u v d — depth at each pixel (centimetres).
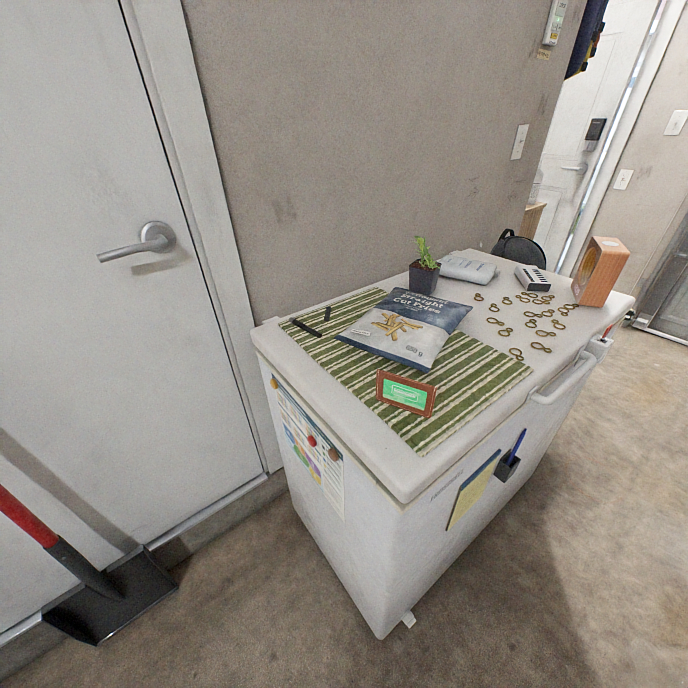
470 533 102.5
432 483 50.0
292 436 83.0
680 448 146.9
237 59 59.9
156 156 59.3
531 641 94.9
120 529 93.8
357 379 60.9
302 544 117.9
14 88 46.0
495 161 120.9
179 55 53.9
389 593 70.1
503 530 120.2
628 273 222.1
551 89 121.3
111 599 94.1
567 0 102.1
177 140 59.0
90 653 95.2
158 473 92.8
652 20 169.0
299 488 102.2
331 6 65.2
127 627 99.9
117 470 84.3
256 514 127.3
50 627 92.4
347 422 53.0
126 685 89.6
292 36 63.5
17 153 49.0
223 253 73.7
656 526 120.0
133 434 82.4
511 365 63.1
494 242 148.1
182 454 94.9
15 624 87.6
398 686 88.2
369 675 90.0
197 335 80.5
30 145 49.4
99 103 51.8
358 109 78.7
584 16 115.4
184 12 52.9
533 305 83.0
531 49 105.2
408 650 94.0
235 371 92.5
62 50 47.1
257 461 117.4
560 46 113.2
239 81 61.7
